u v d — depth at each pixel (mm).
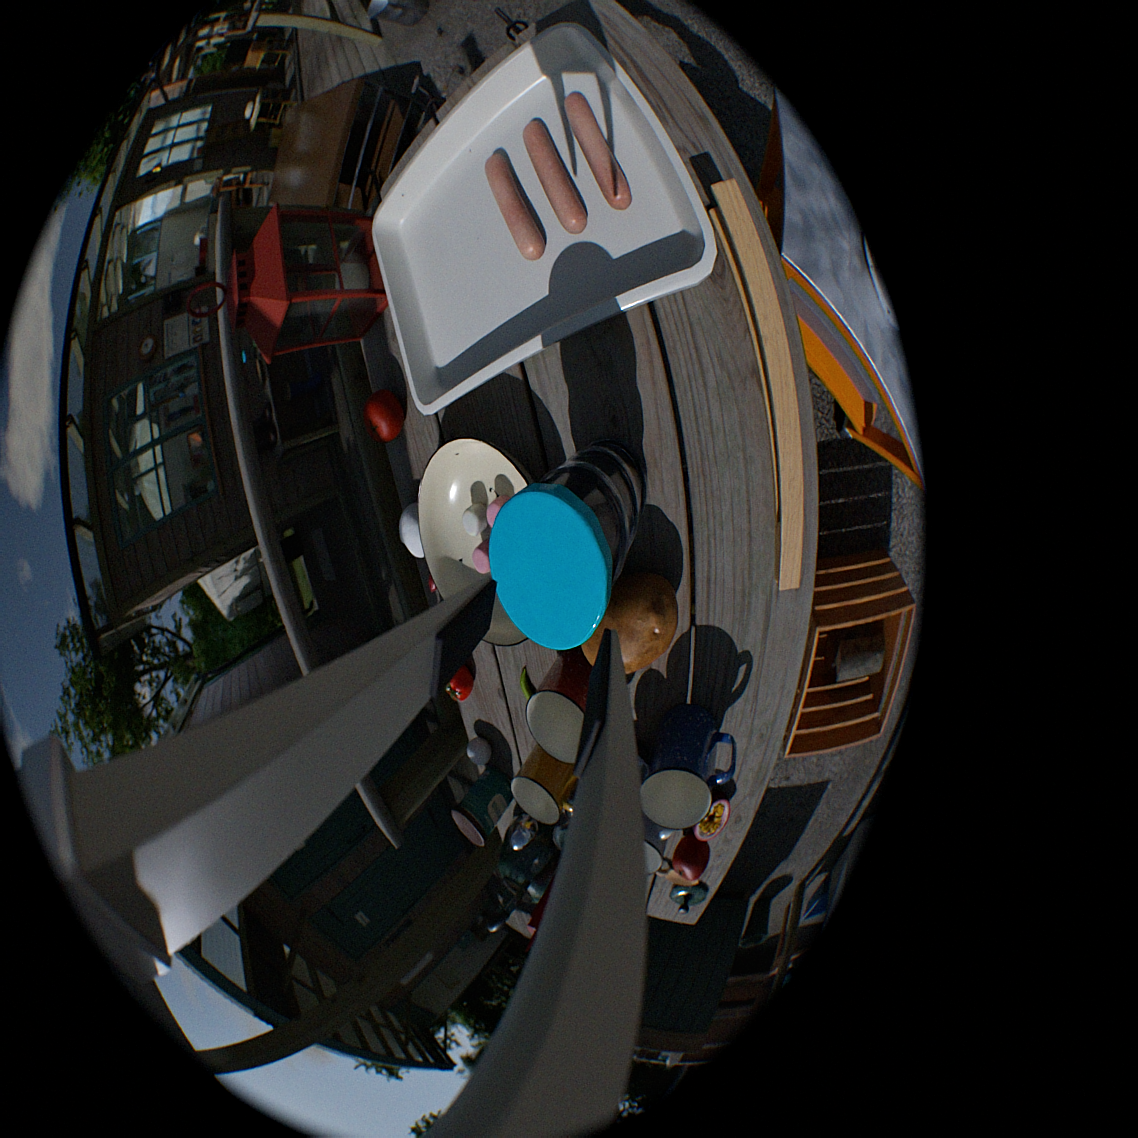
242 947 974
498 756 534
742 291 113
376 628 2745
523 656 409
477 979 3581
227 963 718
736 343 136
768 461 140
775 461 131
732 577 186
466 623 71
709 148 77
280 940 1467
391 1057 1022
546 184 178
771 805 526
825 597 303
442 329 341
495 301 281
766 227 73
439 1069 1289
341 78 982
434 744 791
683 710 236
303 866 1869
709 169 88
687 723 220
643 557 252
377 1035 1340
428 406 346
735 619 189
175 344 1431
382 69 802
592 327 225
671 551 229
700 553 207
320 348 2063
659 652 213
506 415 321
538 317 256
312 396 2318
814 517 109
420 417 420
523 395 299
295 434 2058
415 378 354
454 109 180
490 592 83
